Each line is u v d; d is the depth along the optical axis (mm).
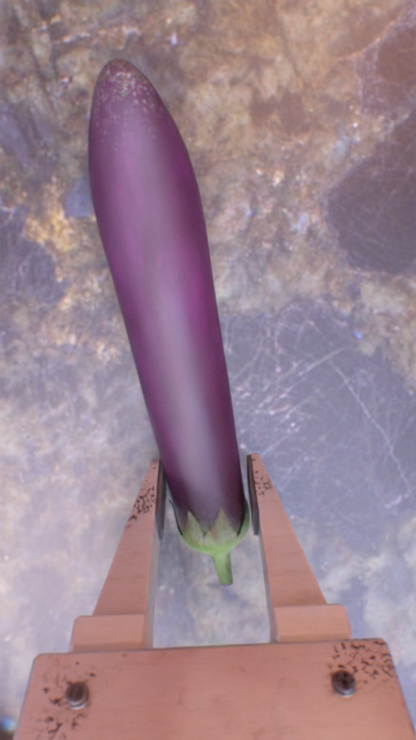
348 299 272
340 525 270
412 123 276
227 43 269
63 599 259
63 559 259
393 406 273
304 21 273
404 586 272
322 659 148
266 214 269
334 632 164
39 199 261
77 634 168
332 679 144
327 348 271
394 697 139
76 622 172
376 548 271
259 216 269
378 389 273
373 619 270
